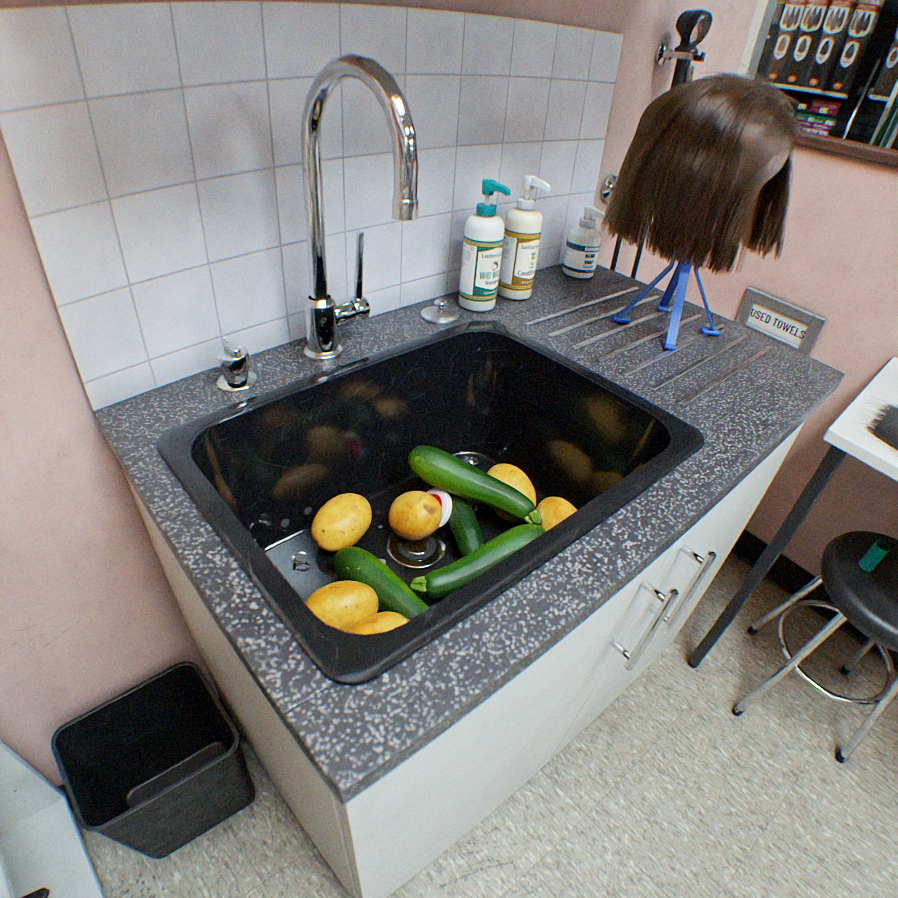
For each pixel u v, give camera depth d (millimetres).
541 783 1142
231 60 517
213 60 507
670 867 997
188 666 1012
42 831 943
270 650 417
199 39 487
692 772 1145
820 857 986
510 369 817
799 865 978
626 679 1119
